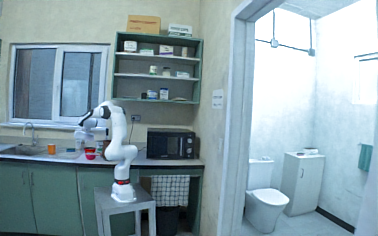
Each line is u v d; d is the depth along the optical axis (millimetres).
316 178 2595
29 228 1542
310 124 2900
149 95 2112
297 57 2762
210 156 1754
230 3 1405
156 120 2358
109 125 2233
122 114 1498
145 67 2269
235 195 1409
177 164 1840
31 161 1493
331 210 2404
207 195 1787
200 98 2163
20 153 1850
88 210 1687
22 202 1517
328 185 2527
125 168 1458
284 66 2716
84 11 2049
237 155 1392
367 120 2006
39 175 1554
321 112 2762
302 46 2774
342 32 2321
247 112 1386
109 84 2199
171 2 2287
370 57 1975
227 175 1386
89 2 2052
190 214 2297
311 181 2575
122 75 1966
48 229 1592
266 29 2611
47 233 1591
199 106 2191
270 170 2570
